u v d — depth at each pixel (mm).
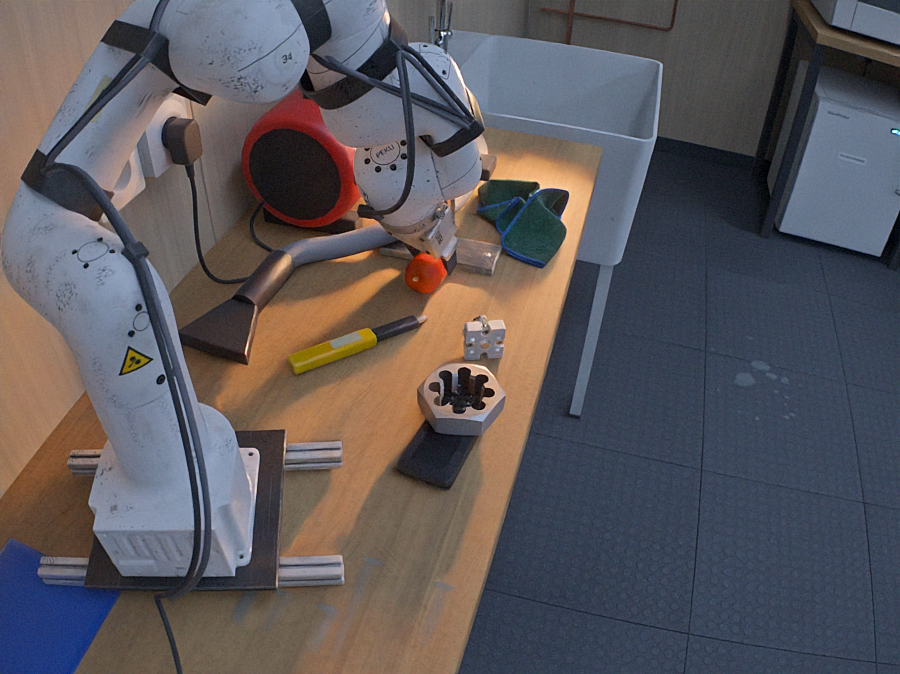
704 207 2875
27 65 545
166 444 501
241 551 571
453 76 567
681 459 1857
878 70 2645
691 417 1974
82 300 406
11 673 487
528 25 3026
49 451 677
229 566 546
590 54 1804
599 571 1596
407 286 910
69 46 591
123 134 496
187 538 514
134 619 548
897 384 2105
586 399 2015
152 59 436
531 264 952
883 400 2046
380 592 589
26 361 641
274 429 682
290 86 463
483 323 793
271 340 823
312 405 749
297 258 907
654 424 1950
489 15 2276
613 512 1724
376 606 578
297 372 772
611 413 1977
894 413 2003
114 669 510
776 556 1623
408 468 672
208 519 417
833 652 1415
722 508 1736
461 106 574
